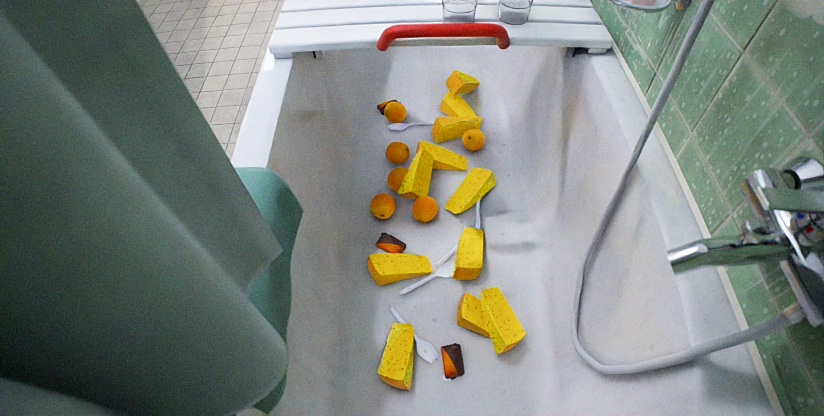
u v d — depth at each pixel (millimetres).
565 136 979
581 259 838
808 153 411
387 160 1258
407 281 1041
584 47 864
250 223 429
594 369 769
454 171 1232
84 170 168
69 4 205
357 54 1418
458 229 1123
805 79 409
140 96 266
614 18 846
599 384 738
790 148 435
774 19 443
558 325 936
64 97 159
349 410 852
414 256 1061
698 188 611
